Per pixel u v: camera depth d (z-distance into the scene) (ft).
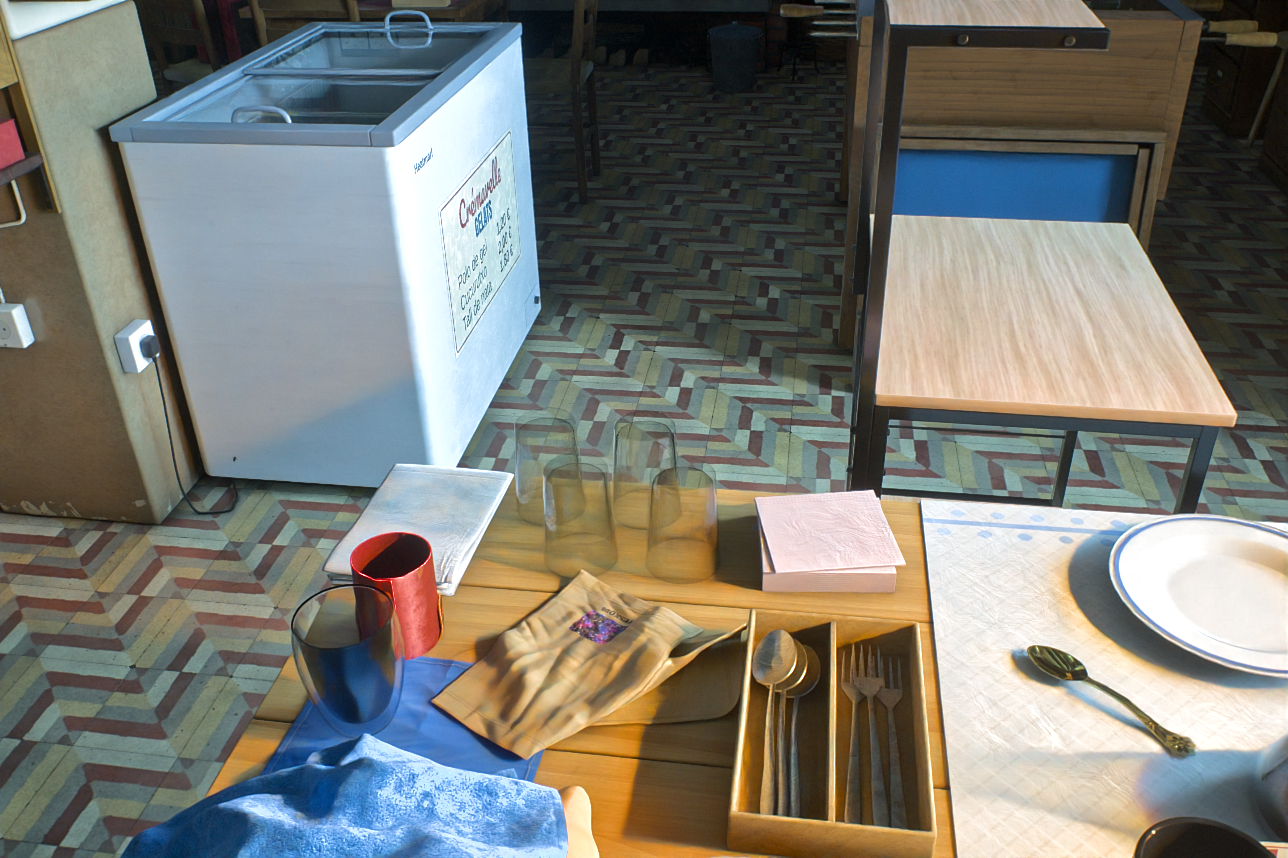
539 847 2.465
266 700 3.229
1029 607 3.487
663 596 3.586
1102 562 3.669
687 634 3.385
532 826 2.551
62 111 6.859
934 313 4.883
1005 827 2.778
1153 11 8.515
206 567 7.788
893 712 3.112
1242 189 13.842
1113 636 3.363
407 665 3.333
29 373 7.659
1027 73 8.579
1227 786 2.867
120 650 7.070
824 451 8.884
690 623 3.462
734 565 3.714
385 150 6.951
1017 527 3.845
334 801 2.570
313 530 8.135
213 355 7.946
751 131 16.396
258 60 8.715
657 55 20.683
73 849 5.766
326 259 7.407
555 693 3.181
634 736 3.079
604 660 3.281
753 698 3.172
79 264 7.145
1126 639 3.351
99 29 7.161
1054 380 4.346
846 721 3.088
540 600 3.585
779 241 12.698
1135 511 8.090
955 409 4.265
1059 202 8.921
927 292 5.073
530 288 10.499
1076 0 3.958
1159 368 4.409
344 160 7.022
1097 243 5.525
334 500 8.457
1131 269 5.244
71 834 5.848
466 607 3.564
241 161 7.133
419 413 7.934
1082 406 4.172
